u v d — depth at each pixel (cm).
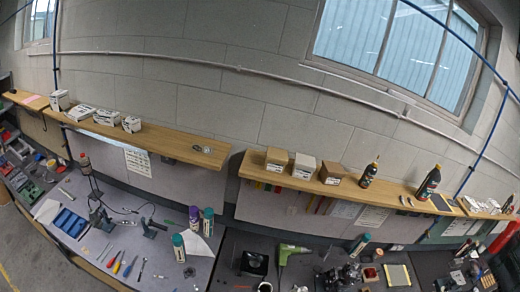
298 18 72.2
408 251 134.7
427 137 89.4
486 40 63.4
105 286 120.5
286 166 94.8
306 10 70.1
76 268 118.0
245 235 128.7
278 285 100.6
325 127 93.9
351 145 96.8
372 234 123.0
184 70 86.7
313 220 119.3
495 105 71.3
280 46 78.6
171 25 76.5
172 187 118.1
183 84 90.1
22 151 105.8
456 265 114.2
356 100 84.3
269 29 75.6
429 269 116.3
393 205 84.7
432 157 94.5
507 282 107.8
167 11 73.2
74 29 74.7
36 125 111.6
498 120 71.0
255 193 112.7
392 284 104.4
